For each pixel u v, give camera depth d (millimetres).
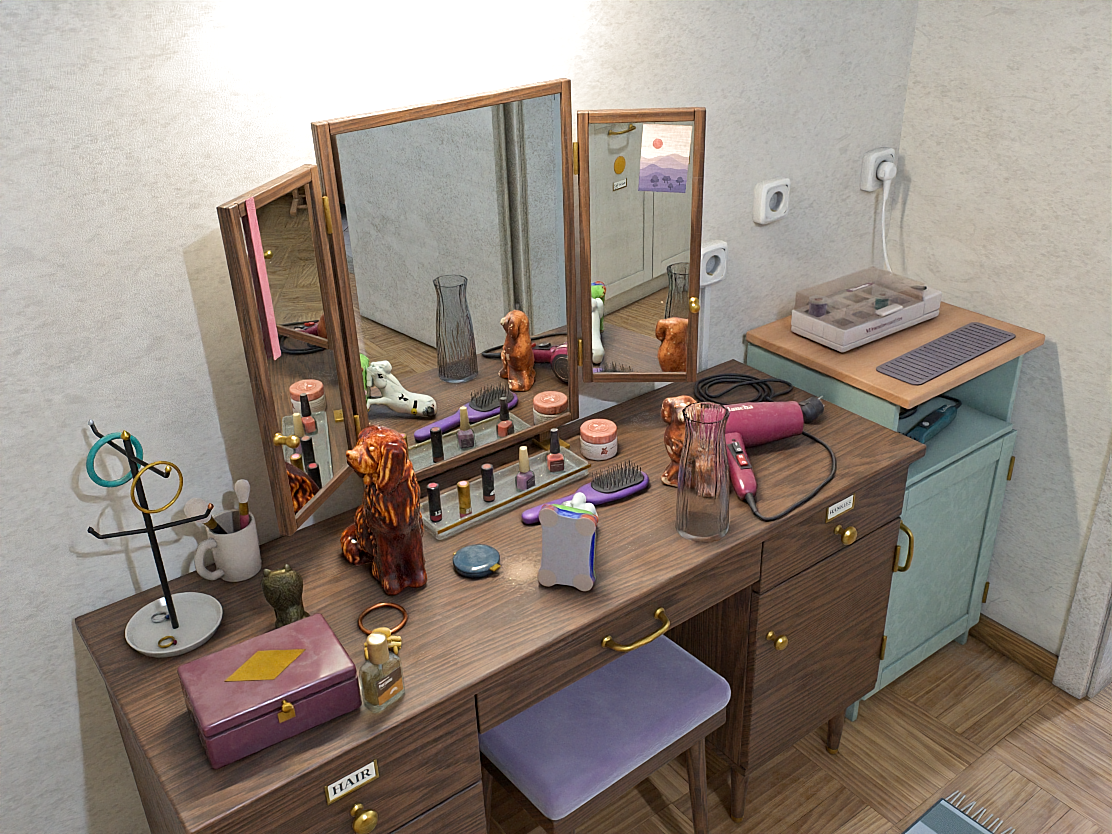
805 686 1881
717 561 1535
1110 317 1965
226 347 1461
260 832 1212
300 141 1416
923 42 2101
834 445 1794
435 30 1476
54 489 1389
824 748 2171
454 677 1318
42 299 1292
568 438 1849
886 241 2317
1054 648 2298
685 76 1787
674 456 1663
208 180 1360
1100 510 2087
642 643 1467
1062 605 2247
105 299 1337
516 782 1562
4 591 1399
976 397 2191
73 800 1583
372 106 1460
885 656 2181
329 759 1209
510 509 1653
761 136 1954
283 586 1357
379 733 1242
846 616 1877
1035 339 2028
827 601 1816
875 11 2017
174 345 1414
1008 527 2295
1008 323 2098
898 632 2177
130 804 1648
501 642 1373
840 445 1794
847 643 1917
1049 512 2201
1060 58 1893
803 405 1850
